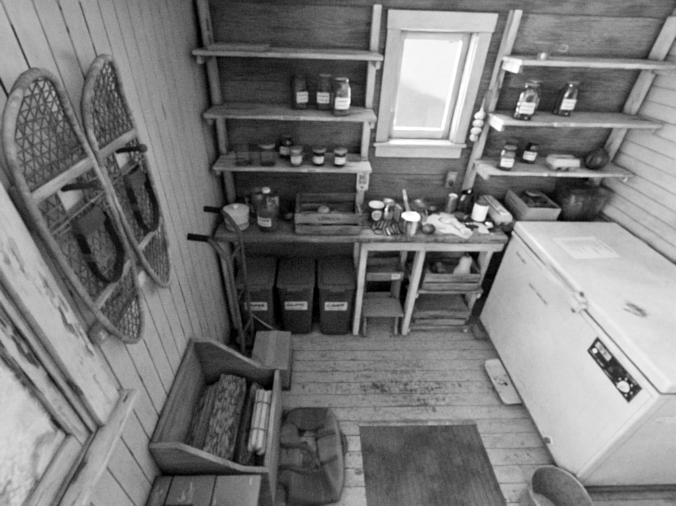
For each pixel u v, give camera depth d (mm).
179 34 1513
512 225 2134
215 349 1681
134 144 1145
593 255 1779
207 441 1469
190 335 1670
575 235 1941
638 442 1395
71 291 854
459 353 2407
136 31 1154
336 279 2285
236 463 1379
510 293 2121
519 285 2028
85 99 839
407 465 1796
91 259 836
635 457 1473
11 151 640
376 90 1977
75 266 809
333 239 1968
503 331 2197
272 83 1937
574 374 1594
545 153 2226
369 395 2121
